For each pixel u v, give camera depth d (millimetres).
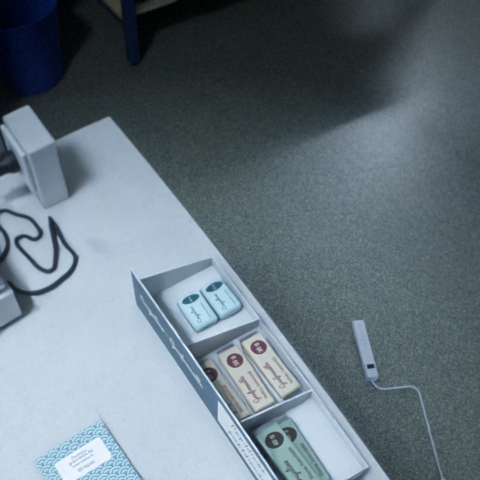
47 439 918
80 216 1037
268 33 2437
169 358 956
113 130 1098
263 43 2415
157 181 1059
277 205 2142
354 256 2078
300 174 2186
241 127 2257
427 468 1857
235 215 2128
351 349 1973
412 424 1898
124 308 982
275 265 2065
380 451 1872
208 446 914
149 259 1010
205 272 1000
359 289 2039
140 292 918
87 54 2398
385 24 2476
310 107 2294
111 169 1069
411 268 2066
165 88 2325
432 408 1914
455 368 1955
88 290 993
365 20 2481
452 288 2045
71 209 1042
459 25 2496
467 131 2272
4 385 944
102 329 971
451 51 2429
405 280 2052
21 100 2316
